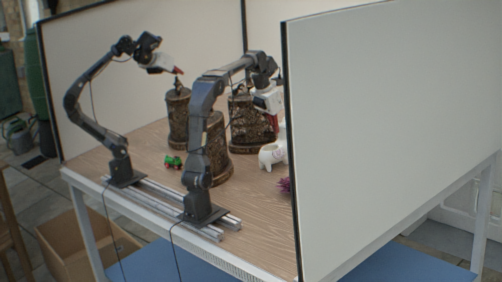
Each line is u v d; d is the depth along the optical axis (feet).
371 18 4.107
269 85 6.038
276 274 4.896
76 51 6.581
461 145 6.257
